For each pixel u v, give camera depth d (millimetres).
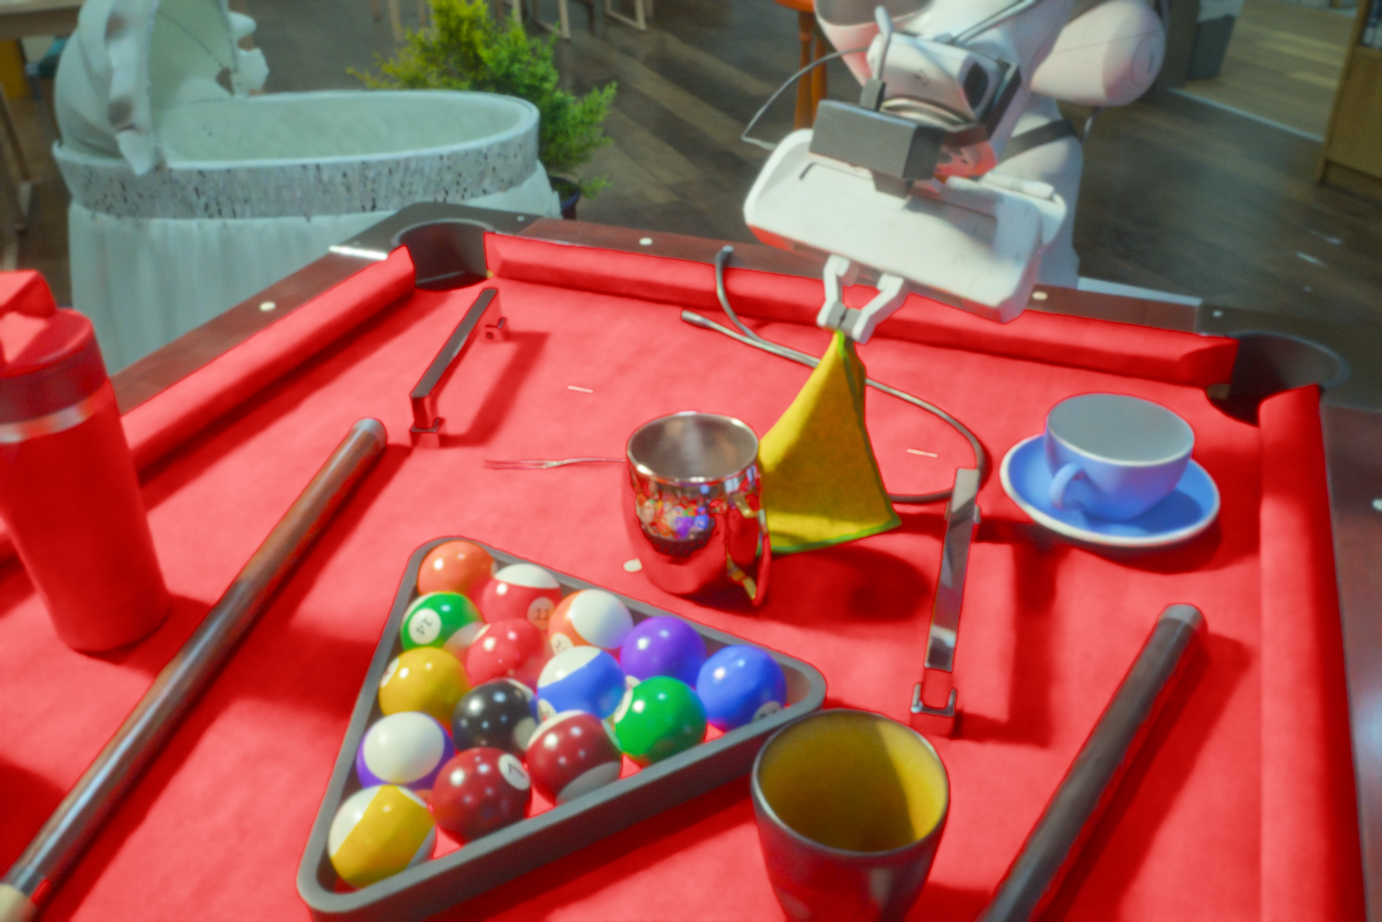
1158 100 4630
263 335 1010
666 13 6290
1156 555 780
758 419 946
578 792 574
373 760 576
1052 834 551
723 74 5084
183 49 2036
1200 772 615
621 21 6074
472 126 2087
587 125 2847
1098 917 540
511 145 1860
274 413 969
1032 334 996
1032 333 996
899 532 808
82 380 631
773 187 783
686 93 4812
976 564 775
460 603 674
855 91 4799
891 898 479
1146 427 829
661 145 4185
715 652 675
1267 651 643
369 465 882
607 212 3589
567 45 5644
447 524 826
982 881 559
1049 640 708
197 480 881
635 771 624
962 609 735
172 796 612
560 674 622
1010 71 719
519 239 1196
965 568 696
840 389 765
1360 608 670
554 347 1066
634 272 1122
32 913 540
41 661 706
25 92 4975
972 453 896
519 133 1869
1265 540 733
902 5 760
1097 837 580
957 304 743
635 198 3696
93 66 1705
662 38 5742
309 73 5260
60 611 691
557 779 573
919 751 515
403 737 579
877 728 528
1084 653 698
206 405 914
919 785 519
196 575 778
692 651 644
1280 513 753
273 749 641
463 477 879
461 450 912
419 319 1124
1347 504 761
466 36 2712
